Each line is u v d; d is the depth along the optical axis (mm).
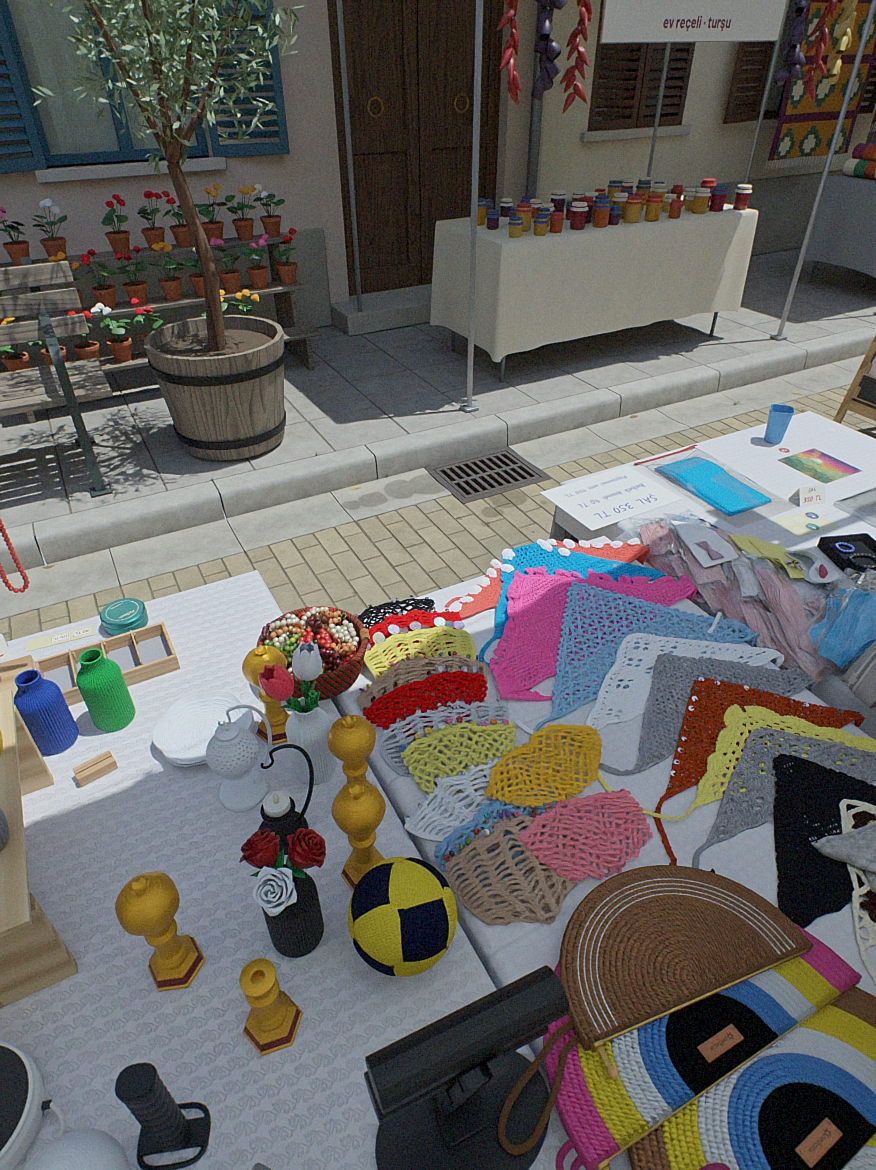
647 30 3193
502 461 3642
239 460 3387
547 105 4901
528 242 3666
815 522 1740
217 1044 843
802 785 1115
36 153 3735
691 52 5182
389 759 1166
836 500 1823
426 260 5197
